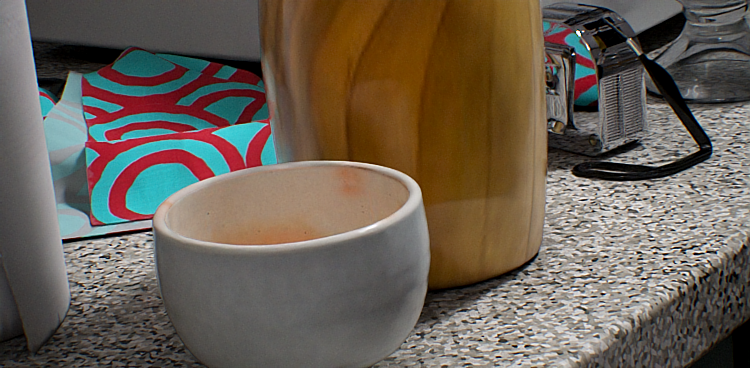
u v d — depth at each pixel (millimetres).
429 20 688
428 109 696
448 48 692
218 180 673
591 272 742
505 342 686
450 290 738
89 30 1106
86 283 782
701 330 739
